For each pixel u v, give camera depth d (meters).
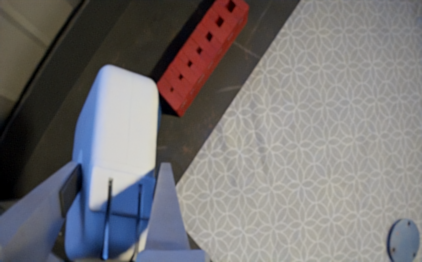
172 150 0.515
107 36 0.533
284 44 0.523
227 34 0.476
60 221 0.145
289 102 0.515
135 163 0.170
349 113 0.511
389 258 0.491
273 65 0.521
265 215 0.502
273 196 0.504
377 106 0.511
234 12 0.479
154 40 0.530
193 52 0.475
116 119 0.169
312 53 0.521
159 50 0.529
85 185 0.163
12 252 0.097
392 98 0.512
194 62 0.474
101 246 0.151
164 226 0.115
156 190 0.144
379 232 0.495
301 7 0.528
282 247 0.498
